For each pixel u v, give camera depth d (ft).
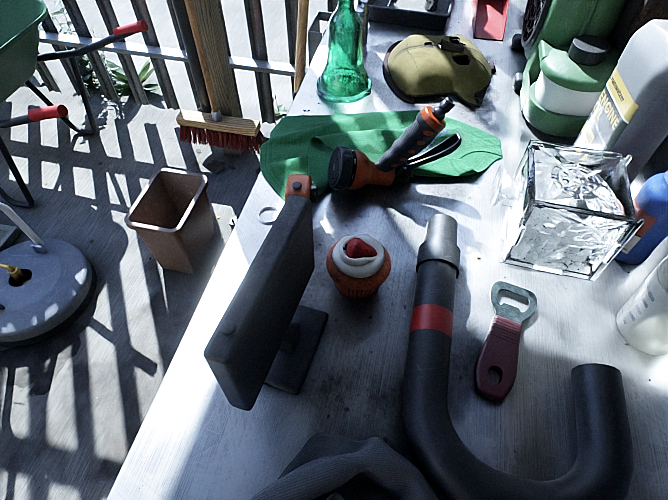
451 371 1.609
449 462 1.294
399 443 1.461
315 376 1.596
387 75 2.724
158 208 5.037
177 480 1.395
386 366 1.619
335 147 2.231
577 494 1.248
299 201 1.415
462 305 1.772
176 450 1.447
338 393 1.559
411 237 1.978
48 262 4.928
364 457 1.281
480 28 3.071
